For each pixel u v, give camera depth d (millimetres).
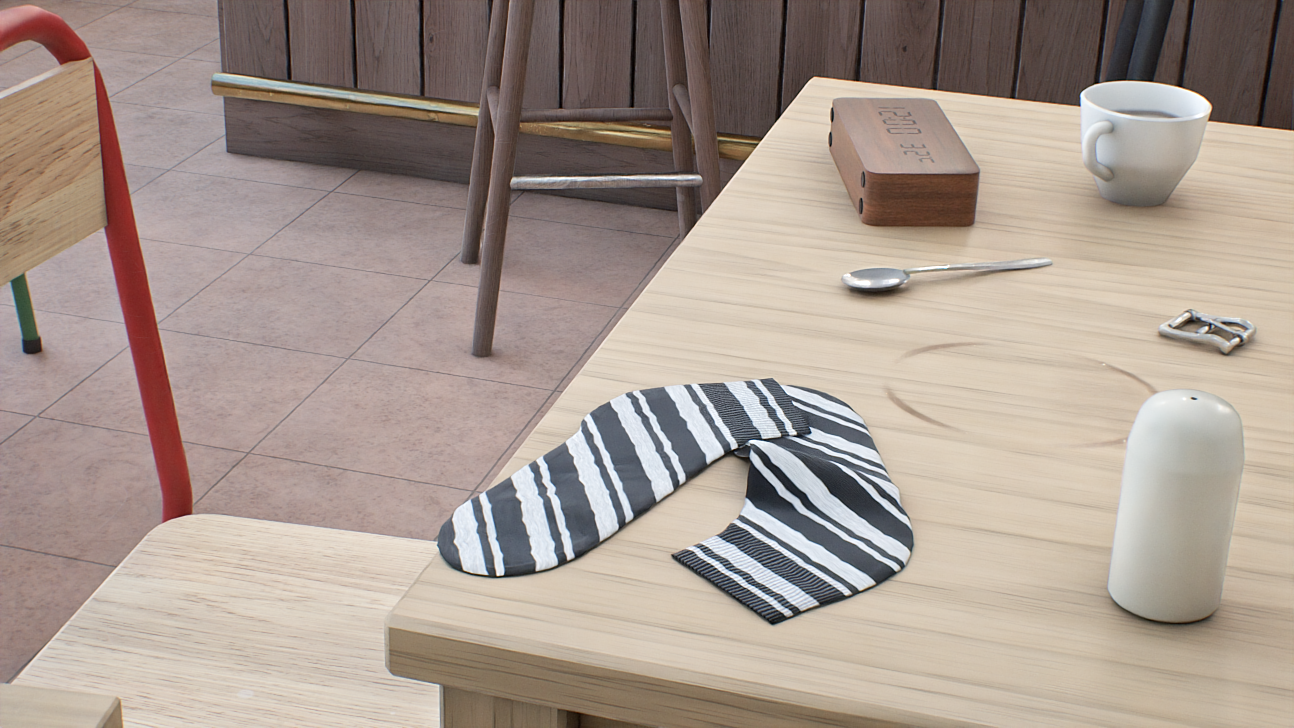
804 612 828
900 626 820
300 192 3406
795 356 1055
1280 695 783
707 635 810
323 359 2810
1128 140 1244
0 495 2434
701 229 1217
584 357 2841
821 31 3169
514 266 3138
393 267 3120
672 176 2793
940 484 932
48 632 2166
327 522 2398
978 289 1145
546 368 2804
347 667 1309
